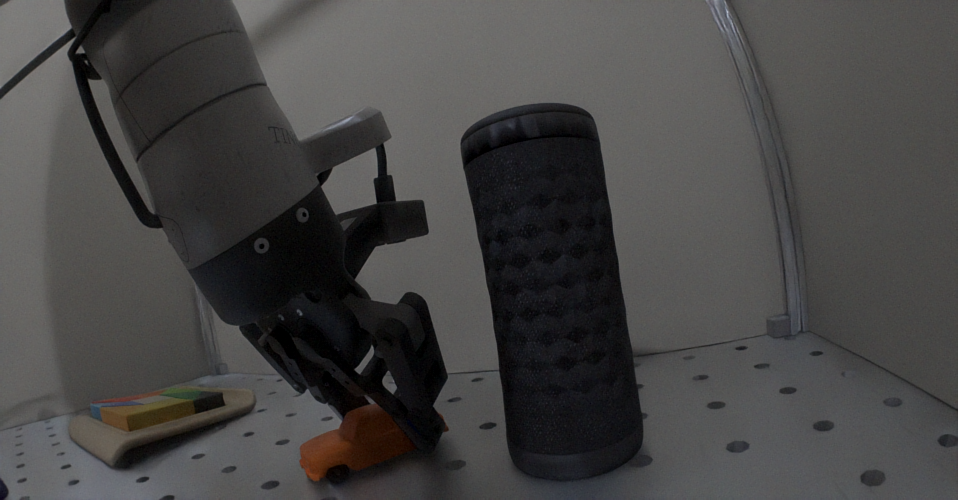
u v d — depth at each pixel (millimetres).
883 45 101
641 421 177
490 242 178
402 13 409
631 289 344
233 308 132
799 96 216
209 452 219
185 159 104
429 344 167
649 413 216
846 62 141
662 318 336
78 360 308
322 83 452
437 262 406
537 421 167
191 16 91
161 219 114
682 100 317
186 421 251
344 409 220
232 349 541
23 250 233
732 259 311
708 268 320
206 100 104
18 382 196
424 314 160
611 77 338
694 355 305
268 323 180
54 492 99
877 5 91
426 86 401
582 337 162
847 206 186
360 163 433
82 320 327
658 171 330
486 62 378
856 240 181
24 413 193
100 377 340
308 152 163
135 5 95
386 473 193
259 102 124
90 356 330
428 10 397
